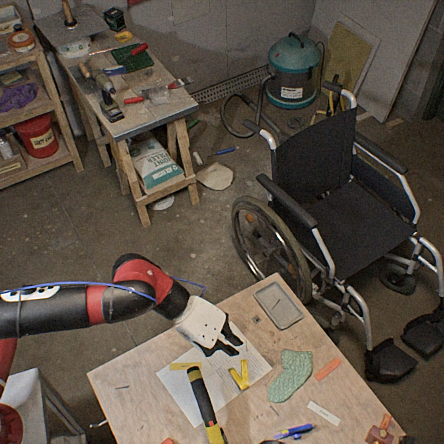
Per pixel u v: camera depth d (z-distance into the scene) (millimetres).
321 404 1519
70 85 3152
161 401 1538
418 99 3312
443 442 2192
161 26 3199
